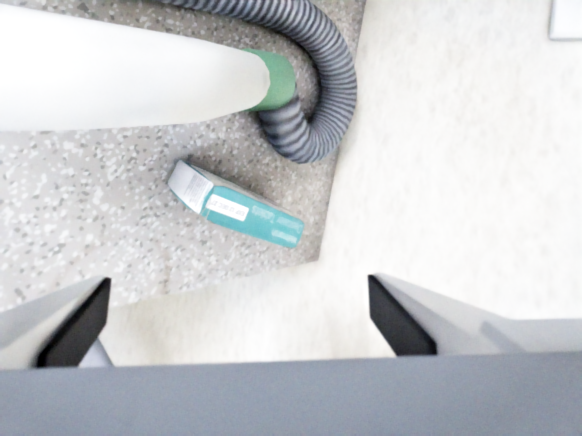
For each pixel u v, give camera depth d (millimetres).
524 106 209
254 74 165
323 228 296
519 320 54
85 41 96
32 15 95
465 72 241
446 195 230
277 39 253
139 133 188
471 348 56
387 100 284
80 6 167
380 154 276
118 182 181
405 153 260
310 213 284
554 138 194
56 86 89
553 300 178
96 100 96
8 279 152
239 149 233
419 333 69
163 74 110
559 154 191
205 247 218
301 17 226
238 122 232
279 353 301
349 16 310
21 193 154
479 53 237
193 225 212
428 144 248
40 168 158
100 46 98
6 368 52
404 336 74
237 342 343
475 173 220
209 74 124
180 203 206
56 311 66
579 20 192
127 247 186
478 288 203
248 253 242
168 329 444
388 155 270
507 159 209
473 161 223
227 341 355
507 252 197
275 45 252
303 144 228
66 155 165
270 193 254
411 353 71
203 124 214
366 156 285
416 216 241
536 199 193
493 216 207
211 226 221
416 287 83
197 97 121
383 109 284
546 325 53
